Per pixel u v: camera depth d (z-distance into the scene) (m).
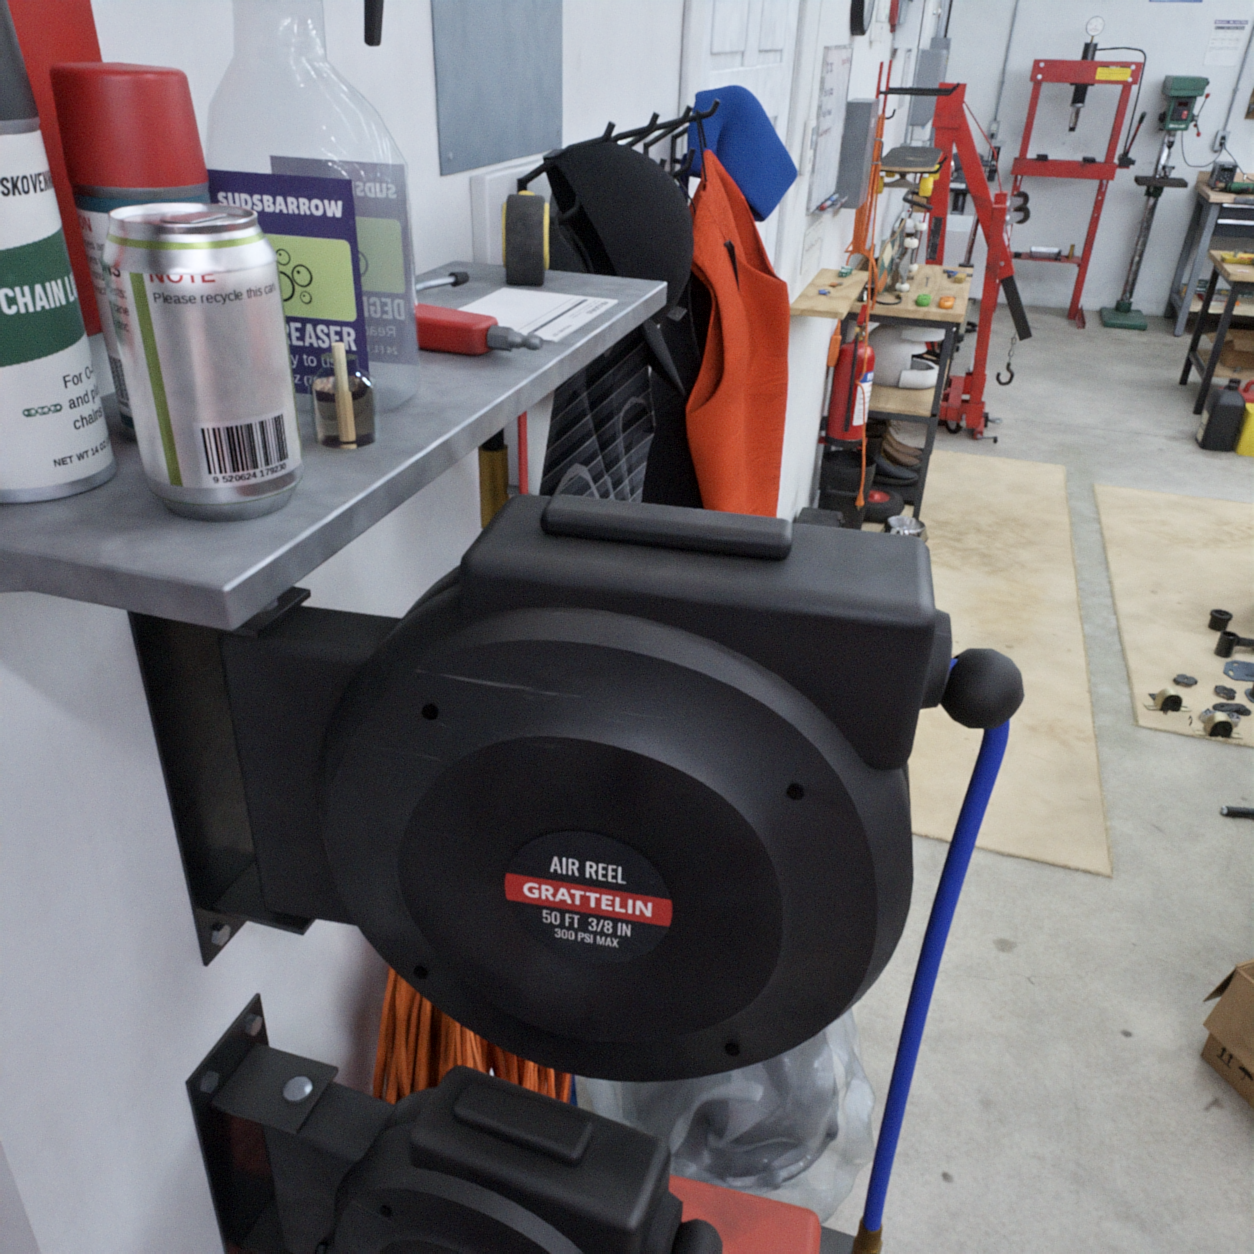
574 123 1.228
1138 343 7.278
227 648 0.676
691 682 0.573
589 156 1.000
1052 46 7.463
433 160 0.933
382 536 0.959
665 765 0.586
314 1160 0.839
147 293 0.416
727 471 1.490
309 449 0.553
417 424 0.593
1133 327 7.598
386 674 0.623
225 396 0.439
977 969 2.345
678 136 1.542
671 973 0.656
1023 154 7.439
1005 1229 1.843
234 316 0.428
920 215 6.198
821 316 2.930
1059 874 2.622
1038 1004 2.268
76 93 0.474
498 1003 0.701
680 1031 0.681
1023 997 2.282
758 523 0.596
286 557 0.453
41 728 0.616
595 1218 0.724
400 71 0.859
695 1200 1.461
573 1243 0.744
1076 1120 2.031
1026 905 2.523
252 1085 0.861
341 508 0.490
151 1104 0.781
